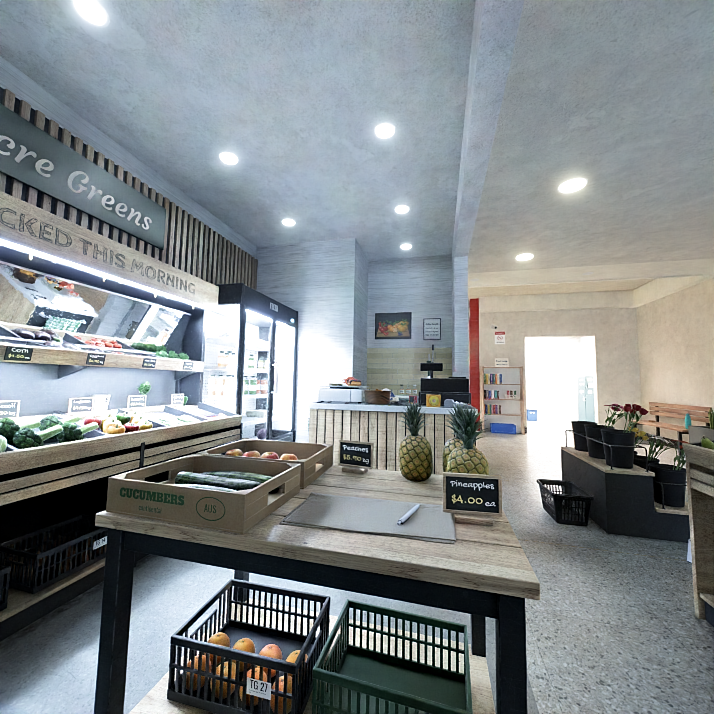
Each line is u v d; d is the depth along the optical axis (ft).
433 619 3.305
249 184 9.947
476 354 25.402
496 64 4.905
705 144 6.912
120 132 7.936
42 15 5.394
